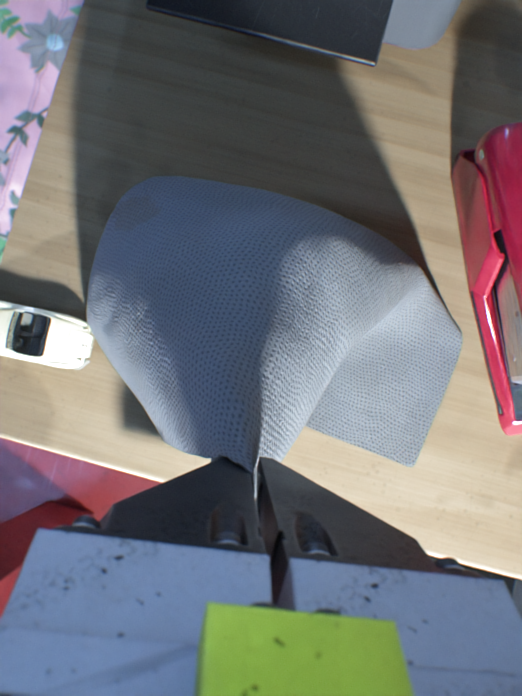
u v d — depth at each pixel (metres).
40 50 0.353
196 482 0.143
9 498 1.190
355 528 0.130
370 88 0.352
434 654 0.095
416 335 0.339
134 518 0.117
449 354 0.339
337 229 0.243
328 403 0.337
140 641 0.087
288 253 0.219
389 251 0.285
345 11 0.289
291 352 0.205
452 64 0.354
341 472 0.336
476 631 0.100
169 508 0.125
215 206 0.247
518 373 0.311
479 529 0.333
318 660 0.078
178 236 0.233
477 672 0.092
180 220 0.243
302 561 0.108
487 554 0.332
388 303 0.274
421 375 0.339
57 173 0.348
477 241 0.322
